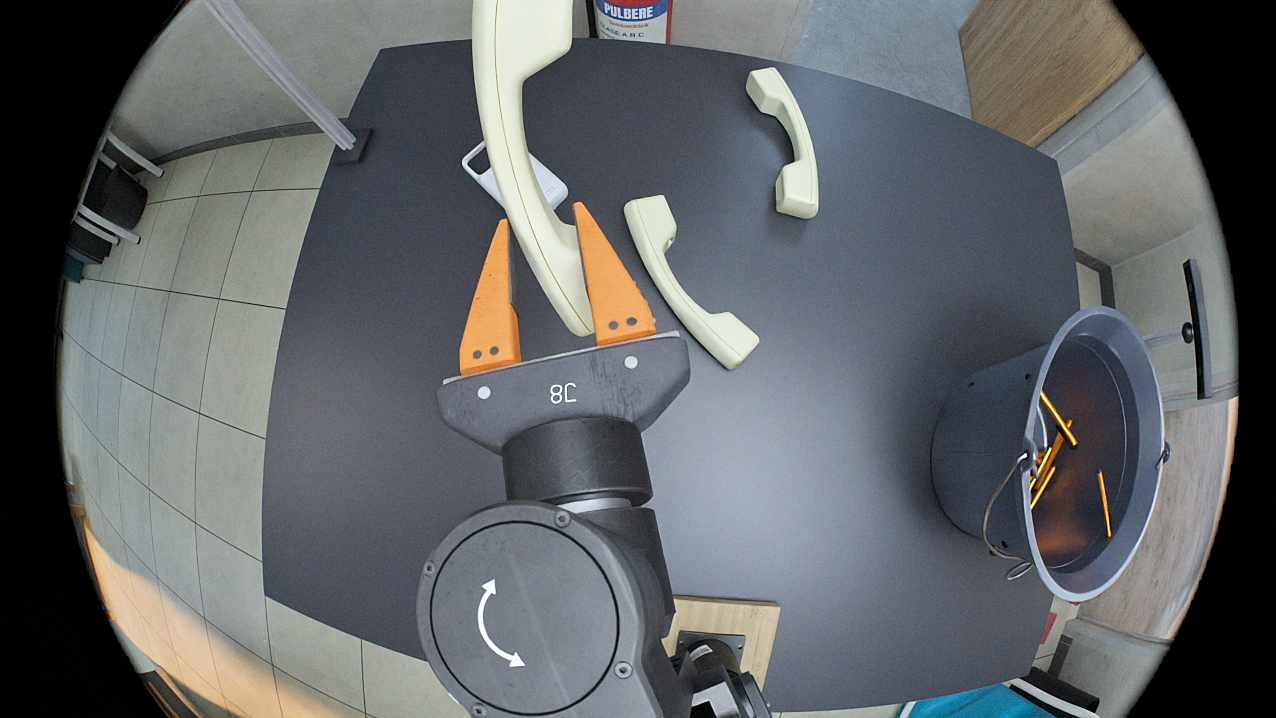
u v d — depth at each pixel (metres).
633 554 0.129
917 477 0.556
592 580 0.105
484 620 0.103
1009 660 0.518
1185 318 0.850
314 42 0.933
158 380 1.337
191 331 1.362
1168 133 0.492
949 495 0.512
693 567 0.544
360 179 0.604
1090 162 0.863
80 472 1.255
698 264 0.587
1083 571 0.350
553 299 0.282
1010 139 0.621
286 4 0.736
